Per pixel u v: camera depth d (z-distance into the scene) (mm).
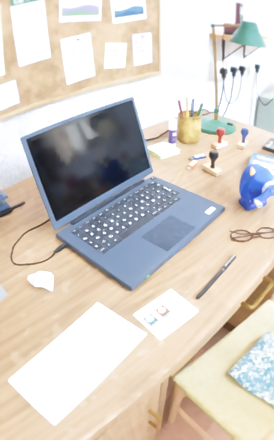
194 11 1084
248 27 889
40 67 775
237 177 905
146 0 887
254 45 902
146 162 847
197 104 1397
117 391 432
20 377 439
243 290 582
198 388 706
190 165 940
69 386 433
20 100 785
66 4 712
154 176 875
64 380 441
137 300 572
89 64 884
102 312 548
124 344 497
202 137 1128
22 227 738
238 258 650
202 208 758
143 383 443
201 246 681
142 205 767
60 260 652
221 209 755
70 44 800
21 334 507
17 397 411
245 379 696
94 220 725
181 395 787
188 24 1102
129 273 601
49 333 512
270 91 1902
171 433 978
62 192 682
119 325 527
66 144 669
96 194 750
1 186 887
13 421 377
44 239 703
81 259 654
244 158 1002
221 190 850
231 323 1280
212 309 551
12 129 828
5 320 528
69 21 753
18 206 803
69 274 622
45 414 392
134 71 1026
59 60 806
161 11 976
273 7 1469
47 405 404
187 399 1091
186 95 1312
